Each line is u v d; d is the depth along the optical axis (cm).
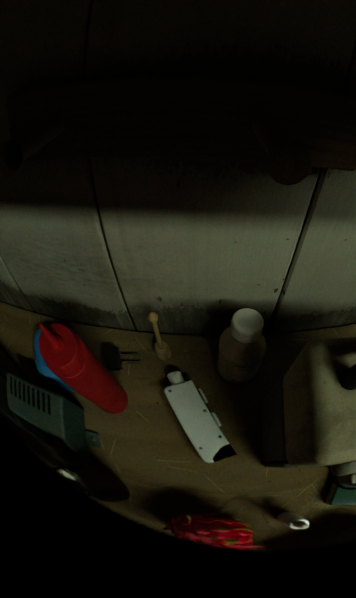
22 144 10.5
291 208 27.3
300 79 20.0
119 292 31.3
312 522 15.4
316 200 27.4
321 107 19.4
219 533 9.4
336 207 28.3
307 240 30.4
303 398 16.6
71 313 32.8
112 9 13.6
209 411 29.6
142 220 25.2
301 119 19.7
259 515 16.6
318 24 17.4
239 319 27.5
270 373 36.0
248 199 25.9
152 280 30.5
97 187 22.1
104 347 32.5
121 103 16.4
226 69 18.6
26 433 12.3
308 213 28.6
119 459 19.1
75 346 17.2
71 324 33.1
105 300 31.7
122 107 16.6
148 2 14.1
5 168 9.5
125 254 27.4
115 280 29.9
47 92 14.0
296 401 17.9
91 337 32.9
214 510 16.3
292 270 33.2
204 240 28.0
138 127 17.7
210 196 25.0
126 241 26.4
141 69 17.2
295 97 18.6
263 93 18.1
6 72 12.6
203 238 27.8
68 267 27.1
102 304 32.1
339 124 20.4
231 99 18.0
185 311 35.1
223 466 23.1
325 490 20.9
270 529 14.0
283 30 17.4
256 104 18.5
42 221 22.6
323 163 22.3
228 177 24.1
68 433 15.6
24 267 25.9
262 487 21.0
